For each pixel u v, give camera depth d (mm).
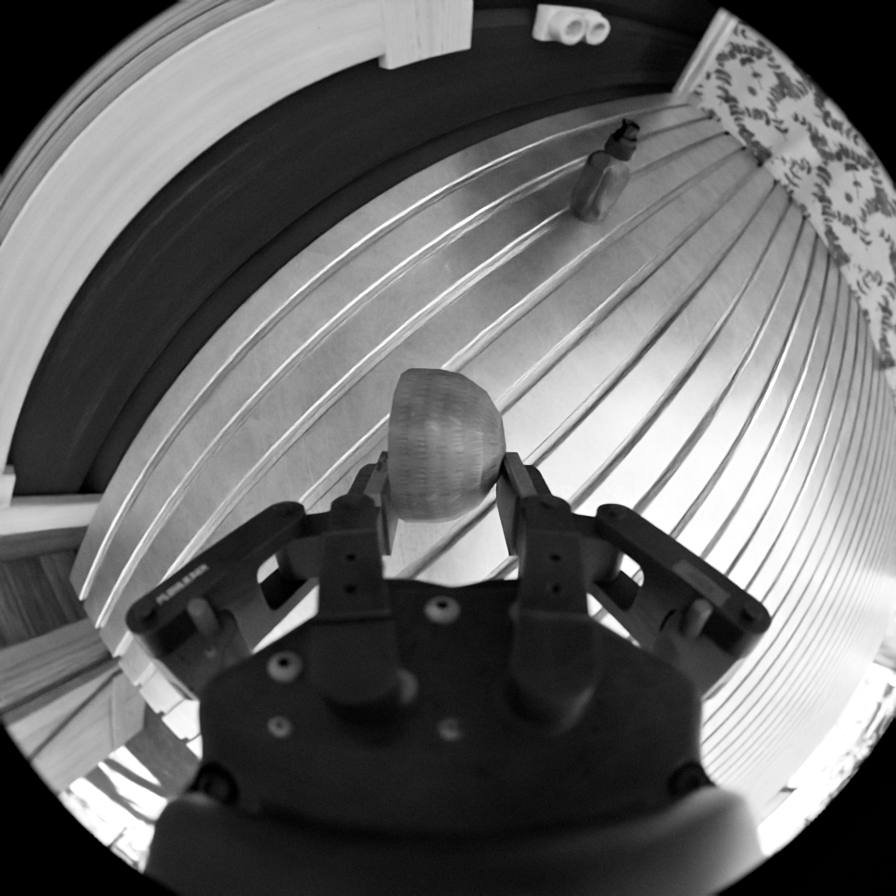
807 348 273
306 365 255
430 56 192
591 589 91
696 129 283
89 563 242
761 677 243
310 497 261
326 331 263
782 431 255
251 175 237
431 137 349
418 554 248
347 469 263
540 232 275
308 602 245
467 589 67
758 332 270
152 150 120
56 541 765
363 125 268
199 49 62
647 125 278
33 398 171
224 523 247
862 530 249
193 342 379
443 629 56
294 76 147
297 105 191
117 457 375
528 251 261
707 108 280
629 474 252
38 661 347
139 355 300
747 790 220
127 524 246
